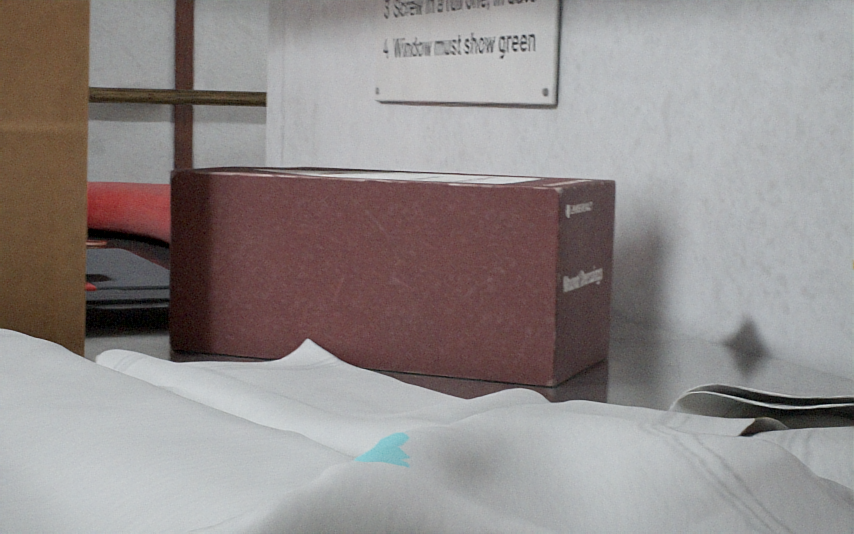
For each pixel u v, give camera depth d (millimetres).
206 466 372
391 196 651
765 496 356
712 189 770
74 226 656
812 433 441
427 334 651
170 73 2431
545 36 923
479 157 1025
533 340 633
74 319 661
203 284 691
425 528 278
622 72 850
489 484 352
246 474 365
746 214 744
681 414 458
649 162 825
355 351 665
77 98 650
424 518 280
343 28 1265
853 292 671
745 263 745
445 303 646
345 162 1268
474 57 1017
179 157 2448
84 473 384
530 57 942
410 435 355
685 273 795
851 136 670
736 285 753
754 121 736
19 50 637
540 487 366
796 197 707
